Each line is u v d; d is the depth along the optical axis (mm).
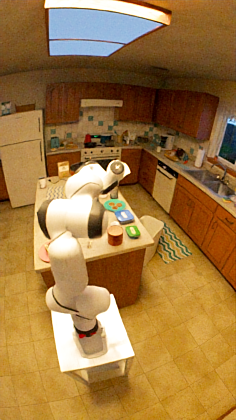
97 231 493
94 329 761
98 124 3307
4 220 2578
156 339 1646
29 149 2380
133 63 2042
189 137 3107
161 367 1426
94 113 3116
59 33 655
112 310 985
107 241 1285
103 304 631
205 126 2514
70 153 2911
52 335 1474
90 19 528
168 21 566
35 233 1234
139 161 3688
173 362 1474
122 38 866
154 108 3348
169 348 1584
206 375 1381
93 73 2554
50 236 487
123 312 1829
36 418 817
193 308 1973
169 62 1759
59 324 853
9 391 913
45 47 1035
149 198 3712
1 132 1957
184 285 2211
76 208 481
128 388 1234
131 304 1900
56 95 2330
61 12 394
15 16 346
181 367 1439
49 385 1096
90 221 479
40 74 2114
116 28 682
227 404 1137
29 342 1348
